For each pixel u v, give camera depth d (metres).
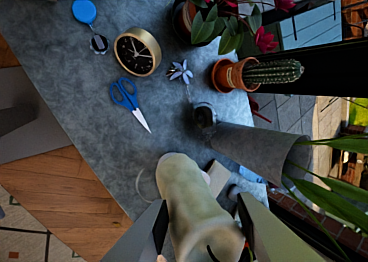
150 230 0.087
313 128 2.792
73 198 1.136
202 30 0.276
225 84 0.438
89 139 0.341
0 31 0.240
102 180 0.369
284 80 0.312
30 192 0.996
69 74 0.301
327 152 3.397
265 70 0.331
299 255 0.059
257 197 0.692
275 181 0.314
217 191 0.538
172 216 0.117
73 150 1.087
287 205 0.879
